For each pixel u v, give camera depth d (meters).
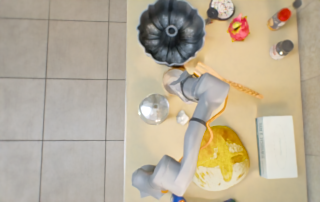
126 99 1.046
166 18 1.087
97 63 1.809
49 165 1.707
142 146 1.030
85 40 1.820
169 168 0.562
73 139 1.738
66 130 1.741
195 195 1.026
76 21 1.830
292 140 1.009
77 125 1.750
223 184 0.964
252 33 1.123
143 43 1.057
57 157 1.717
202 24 1.018
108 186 1.723
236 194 1.039
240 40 1.115
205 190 1.031
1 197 1.661
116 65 1.818
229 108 1.077
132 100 1.048
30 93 1.749
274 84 1.105
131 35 1.078
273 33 1.131
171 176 0.558
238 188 1.043
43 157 1.710
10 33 1.783
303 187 1.065
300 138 1.087
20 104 1.735
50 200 1.683
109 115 1.775
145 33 1.065
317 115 1.029
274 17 1.061
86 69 1.798
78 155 1.729
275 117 1.014
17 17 1.799
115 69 1.814
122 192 1.726
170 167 0.563
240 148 0.981
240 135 1.068
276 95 1.100
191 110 1.063
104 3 1.862
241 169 0.968
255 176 1.054
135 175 0.895
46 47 1.792
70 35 1.815
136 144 1.029
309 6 1.084
